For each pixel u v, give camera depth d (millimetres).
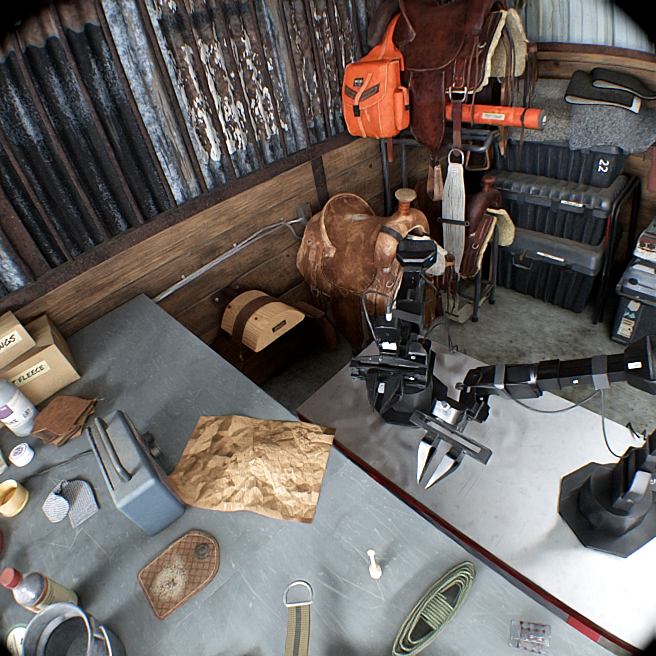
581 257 2151
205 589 702
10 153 1157
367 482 816
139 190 1579
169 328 1400
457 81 1626
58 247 1447
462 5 1536
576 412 937
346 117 1968
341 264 1908
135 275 1632
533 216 2313
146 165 1560
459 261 2160
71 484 935
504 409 989
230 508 818
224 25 1468
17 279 1371
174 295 1793
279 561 723
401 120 1815
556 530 742
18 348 1152
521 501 804
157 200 1654
